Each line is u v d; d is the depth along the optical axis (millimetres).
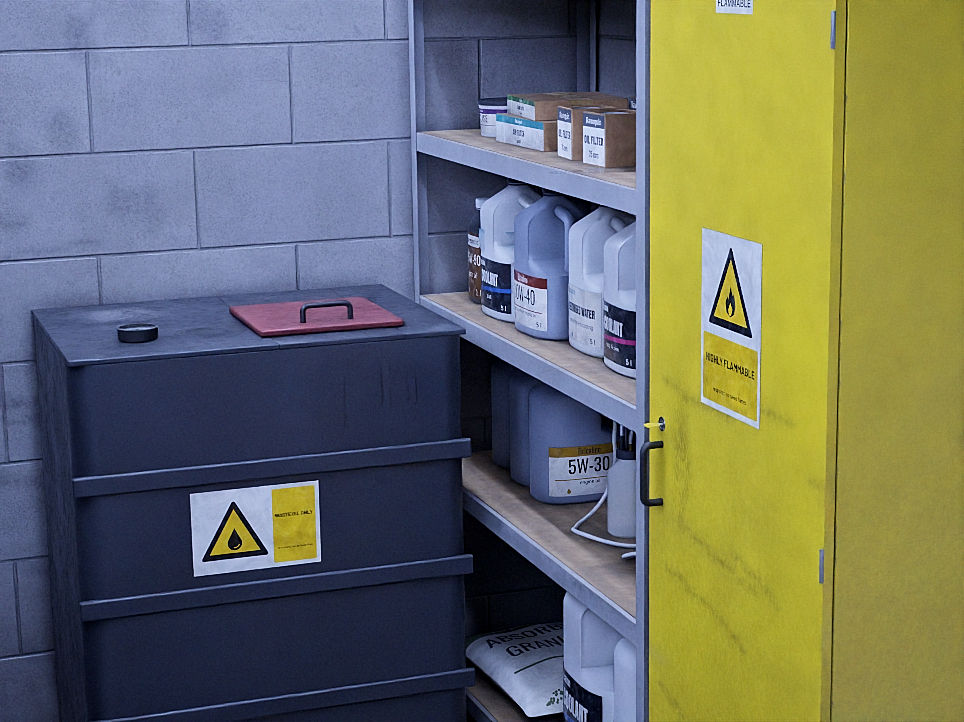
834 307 2657
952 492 2779
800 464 2770
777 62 2736
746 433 2925
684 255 3080
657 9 3100
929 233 2684
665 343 3178
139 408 3713
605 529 3963
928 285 2699
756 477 2906
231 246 4342
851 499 2723
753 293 2863
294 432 3827
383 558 3943
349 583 3922
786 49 2708
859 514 2732
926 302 2703
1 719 4370
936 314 2713
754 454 2905
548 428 4111
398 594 3969
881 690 2802
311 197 4383
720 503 3031
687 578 3173
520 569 4739
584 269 3759
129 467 3728
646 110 3179
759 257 2835
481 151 3968
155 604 3792
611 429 4189
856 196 2634
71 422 3706
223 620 3852
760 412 2875
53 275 4220
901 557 2770
